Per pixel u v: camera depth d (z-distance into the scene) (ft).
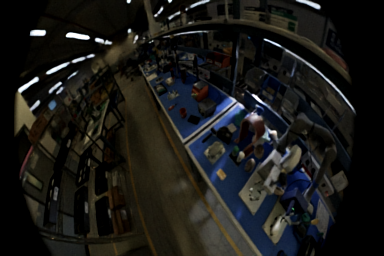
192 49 3.777
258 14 0.707
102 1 4.921
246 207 1.280
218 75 3.270
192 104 3.336
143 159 5.621
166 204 3.902
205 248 2.413
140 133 7.037
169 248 2.566
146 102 9.597
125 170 4.870
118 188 3.642
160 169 5.085
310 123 0.539
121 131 7.653
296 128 0.795
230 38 1.914
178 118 3.041
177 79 4.812
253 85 1.587
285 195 0.926
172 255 2.344
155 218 3.495
